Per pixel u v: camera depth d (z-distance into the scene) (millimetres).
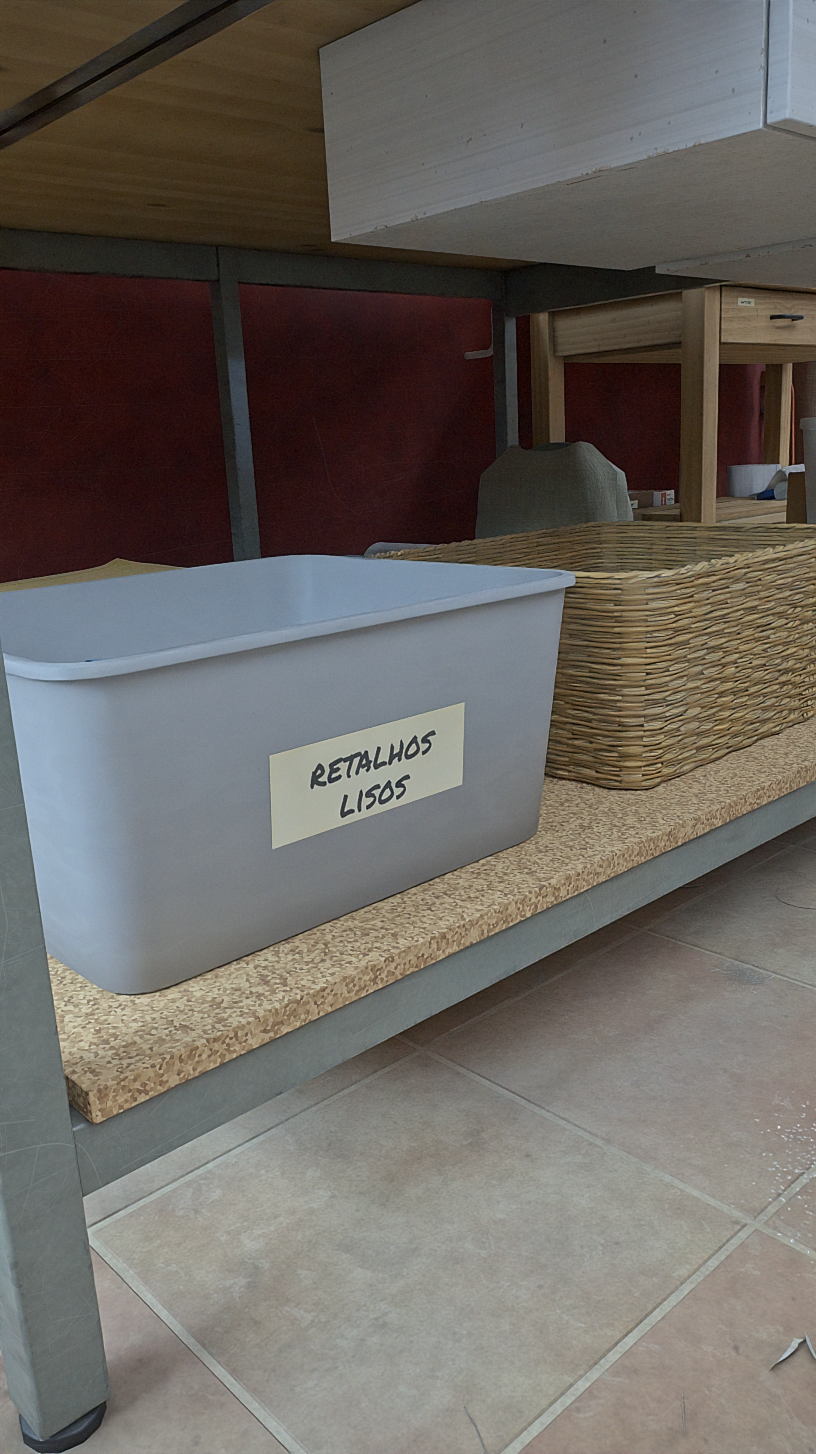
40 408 2032
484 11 898
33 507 2051
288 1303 653
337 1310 646
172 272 1978
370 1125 819
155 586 960
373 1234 706
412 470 2667
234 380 2092
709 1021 937
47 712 577
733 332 2499
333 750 682
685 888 1208
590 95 843
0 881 493
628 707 918
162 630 967
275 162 1459
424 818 755
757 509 2746
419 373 2635
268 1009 613
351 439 2528
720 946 1070
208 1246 704
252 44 1028
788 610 1053
